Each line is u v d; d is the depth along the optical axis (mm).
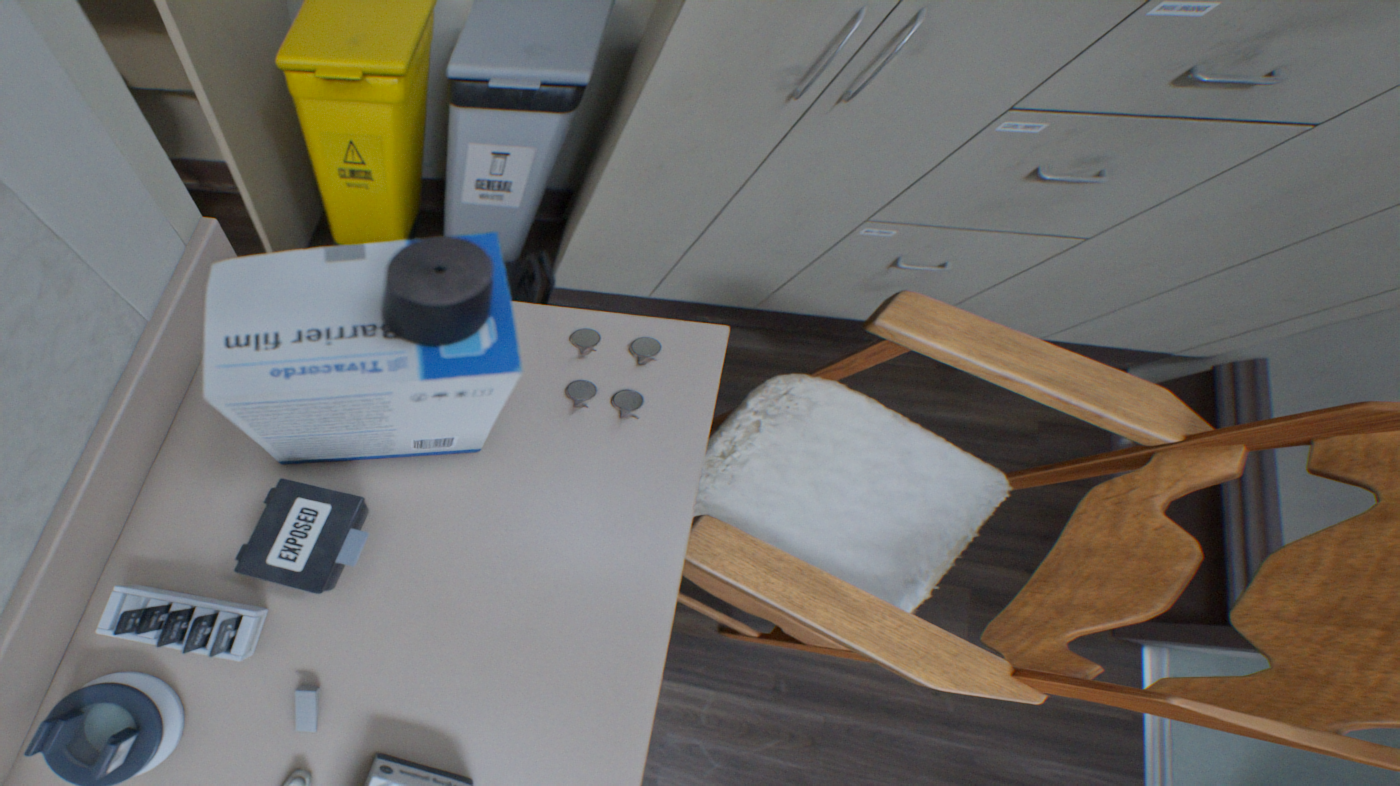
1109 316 923
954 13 545
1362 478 451
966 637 989
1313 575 447
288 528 244
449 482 286
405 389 185
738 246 928
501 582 268
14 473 222
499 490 282
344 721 257
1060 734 933
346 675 263
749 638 937
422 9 812
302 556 240
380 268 193
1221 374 936
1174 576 515
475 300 161
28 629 245
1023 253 826
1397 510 431
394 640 266
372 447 266
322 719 259
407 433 243
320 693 262
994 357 579
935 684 505
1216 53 536
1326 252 727
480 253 161
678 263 1001
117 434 264
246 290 196
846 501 688
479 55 774
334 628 270
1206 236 738
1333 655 402
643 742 242
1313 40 512
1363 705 364
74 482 252
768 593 533
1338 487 792
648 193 851
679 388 288
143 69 1057
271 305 193
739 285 1030
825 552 669
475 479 285
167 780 258
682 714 1000
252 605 278
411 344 183
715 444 723
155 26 961
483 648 260
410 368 181
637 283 1084
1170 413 554
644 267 1031
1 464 214
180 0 699
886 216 807
